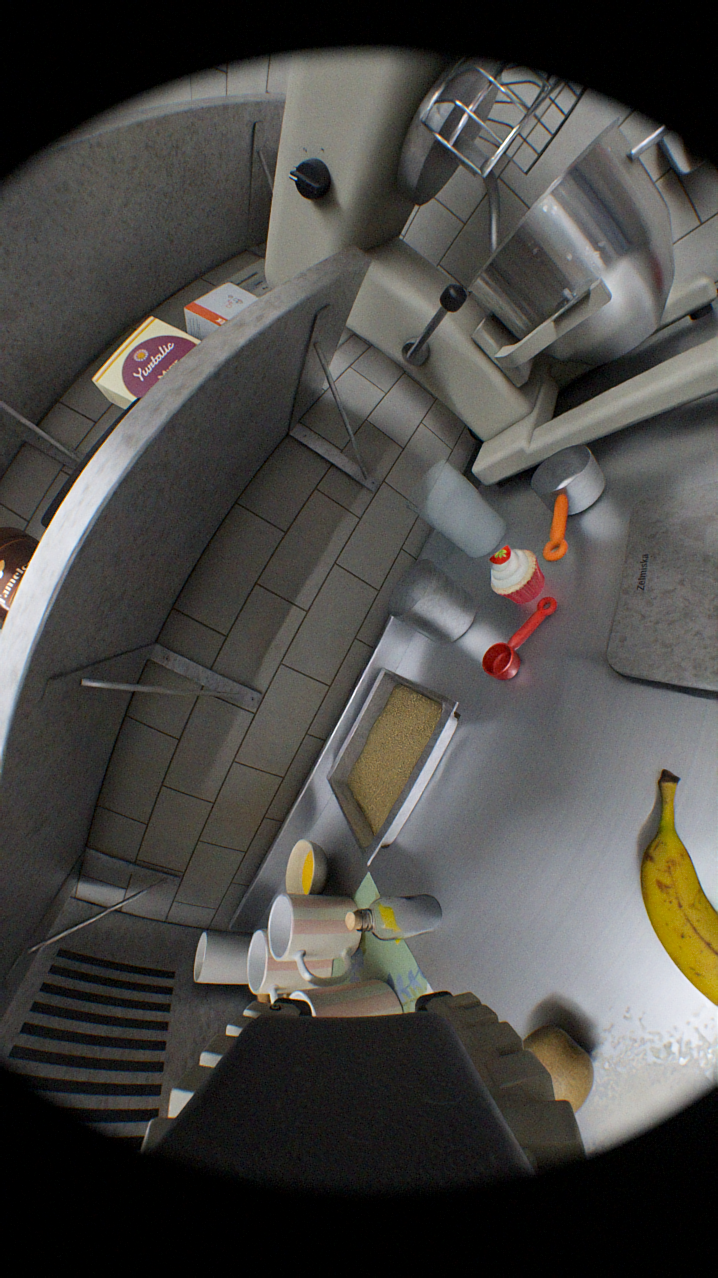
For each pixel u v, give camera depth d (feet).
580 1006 0.246
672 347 0.687
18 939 0.352
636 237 0.307
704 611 0.419
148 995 0.663
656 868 0.285
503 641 1.058
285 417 1.140
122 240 0.489
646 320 0.530
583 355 0.785
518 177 0.513
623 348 0.677
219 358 0.466
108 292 0.639
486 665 1.002
